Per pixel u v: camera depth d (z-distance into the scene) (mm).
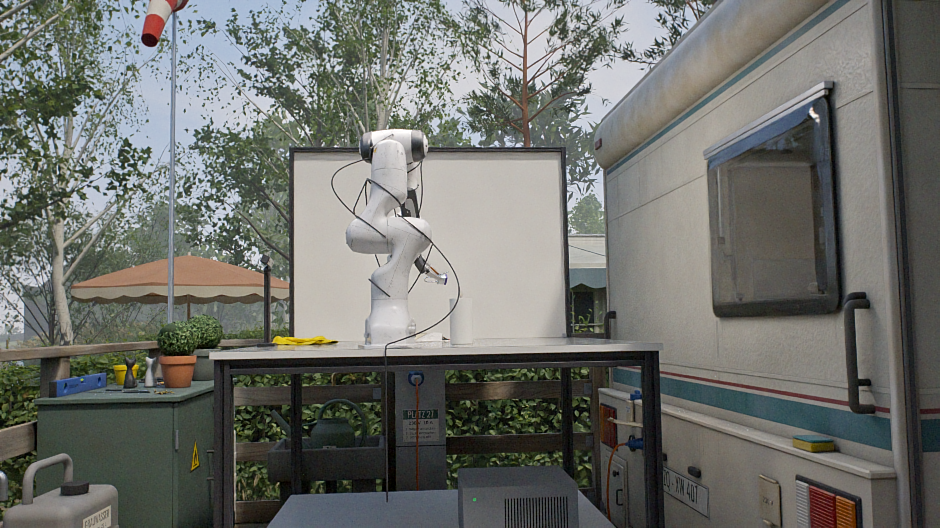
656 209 3108
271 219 37306
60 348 2508
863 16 1713
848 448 1792
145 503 2371
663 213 3027
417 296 3374
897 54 1661
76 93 15080
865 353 1723
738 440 2223
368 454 3349
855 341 1695
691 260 2744
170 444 2392
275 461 3308
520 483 2435
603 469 3621
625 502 3317
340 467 3333
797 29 1998
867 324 1715
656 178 3103
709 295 2589
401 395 3609
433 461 3602
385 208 2233
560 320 3412
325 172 3384
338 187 3383
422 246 2217
